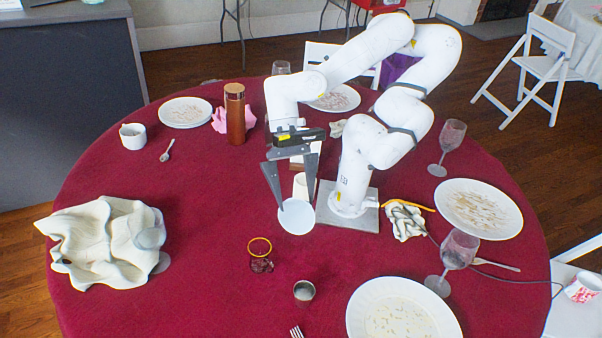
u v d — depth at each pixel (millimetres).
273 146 930
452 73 3821
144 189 1196
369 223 1139
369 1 3815
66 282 925
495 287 1012
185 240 1056
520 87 3360
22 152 1743
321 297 953
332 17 4430
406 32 912
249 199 1196
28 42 1492
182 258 1011
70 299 893
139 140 1317
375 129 960
